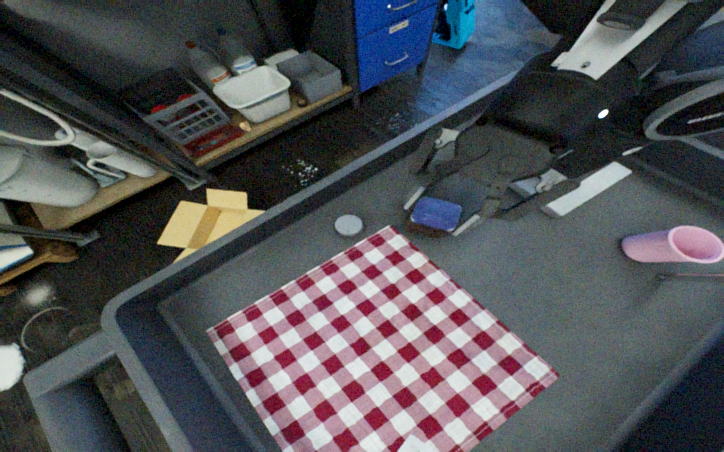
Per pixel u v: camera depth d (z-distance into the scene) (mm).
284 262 250
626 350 208
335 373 208
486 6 1715
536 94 126
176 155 963
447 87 1416
